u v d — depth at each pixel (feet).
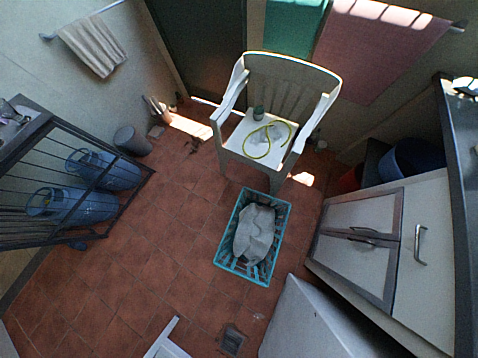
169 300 2.921
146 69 3.731
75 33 2.127
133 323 2.747
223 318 2.783
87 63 2.455
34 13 1.751
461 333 0.697
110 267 3.184
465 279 0.785
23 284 3.007
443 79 1.551
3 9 1.513
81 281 3.059
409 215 1.377
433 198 1.221
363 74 1.997
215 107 5.164
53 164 2.774
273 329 2.387
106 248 3.356
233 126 4.772
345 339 1.269
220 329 2.700
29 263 3.201
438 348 0.803
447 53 1.520
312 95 2.278
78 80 2.587
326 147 4.310
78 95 2.693
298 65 2.013
